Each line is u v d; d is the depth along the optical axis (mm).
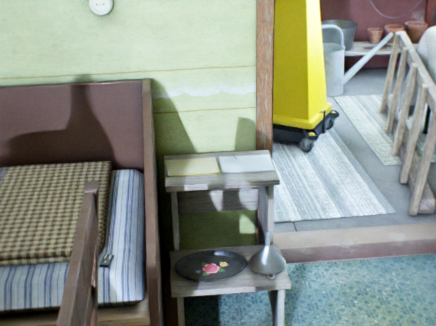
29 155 2030
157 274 1503
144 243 1716
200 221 2249
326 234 2474
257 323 2027
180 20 1941
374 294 2145
